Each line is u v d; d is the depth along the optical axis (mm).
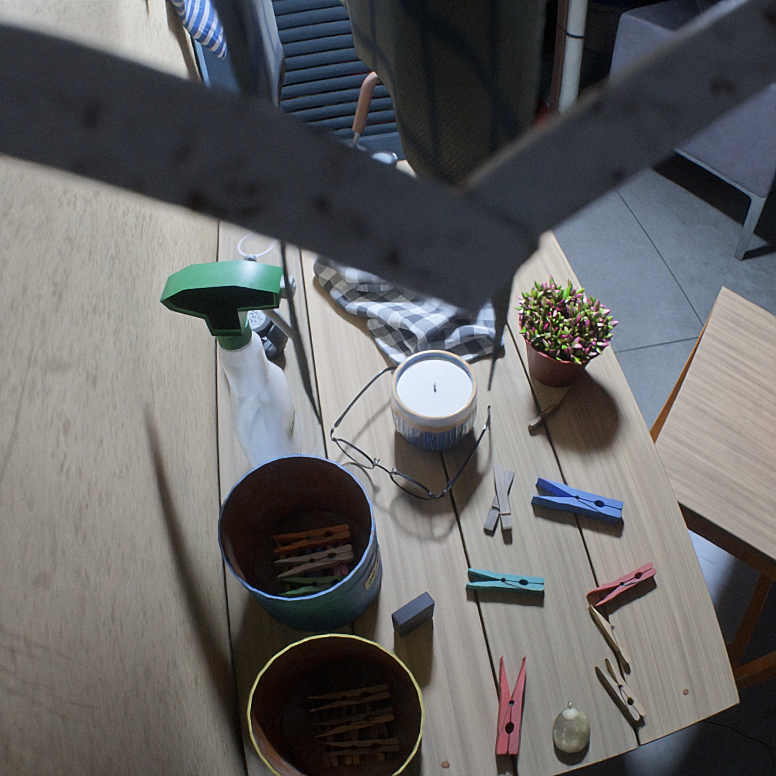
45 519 274
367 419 680
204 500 599
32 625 233
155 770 307
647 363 1671
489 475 630
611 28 2773
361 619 551
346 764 456
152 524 433
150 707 336
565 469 627
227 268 451
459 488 624
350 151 53
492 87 137
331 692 507
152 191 52
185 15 709
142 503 422
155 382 507
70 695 245
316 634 544
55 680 237
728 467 714
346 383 710
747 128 1539
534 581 547
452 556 582
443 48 171
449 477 634
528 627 533
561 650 516
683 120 57
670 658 495
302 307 784
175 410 555
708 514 680
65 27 340
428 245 64
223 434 681
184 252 685
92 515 332
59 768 208
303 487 570
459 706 494
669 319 1761
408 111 234
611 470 621
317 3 1701
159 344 536
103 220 421
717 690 466
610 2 2673
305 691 508
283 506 590
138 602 370
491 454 645
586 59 2879
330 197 57
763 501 678
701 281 1852
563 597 547
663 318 1765
